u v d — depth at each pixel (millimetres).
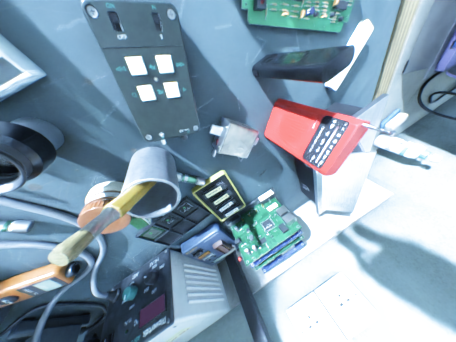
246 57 164
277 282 401
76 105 131
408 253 336
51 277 202
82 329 297
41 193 159
